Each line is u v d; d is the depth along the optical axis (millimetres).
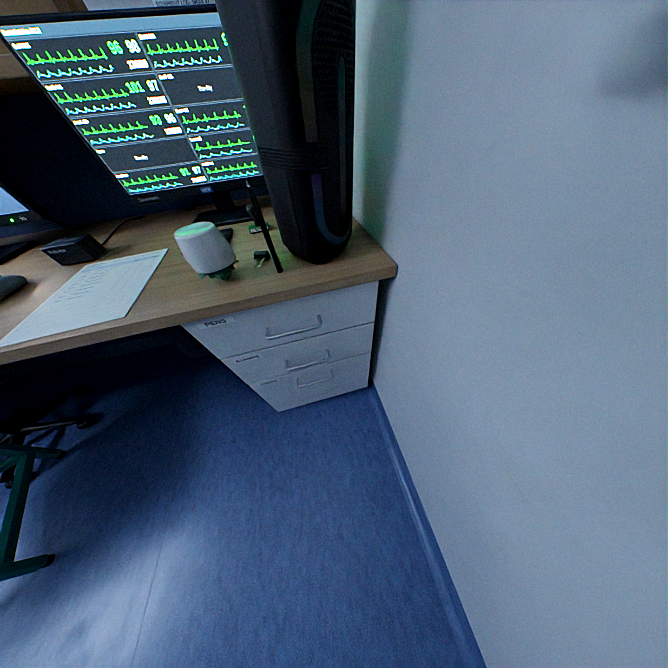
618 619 161
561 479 180
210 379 1103
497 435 245
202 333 409
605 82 105
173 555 661
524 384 194
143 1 2641
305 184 285
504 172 165
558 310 152
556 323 155
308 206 308
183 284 407
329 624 547
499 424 237
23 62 380
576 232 131
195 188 583
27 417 1016
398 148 299
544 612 237
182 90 449
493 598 343
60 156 619
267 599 584
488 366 232
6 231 716
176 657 533
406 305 401
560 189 134
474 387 264
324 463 797
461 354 274
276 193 322
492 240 190
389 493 720
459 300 253
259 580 610
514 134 152
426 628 530
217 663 522
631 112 100
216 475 801
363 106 372
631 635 155
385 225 405
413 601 560
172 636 555
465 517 372
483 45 157
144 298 384
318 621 551
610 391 134
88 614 593
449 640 515
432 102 218
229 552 655
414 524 661
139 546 682
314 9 183
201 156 536
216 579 618
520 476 225
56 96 416
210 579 619
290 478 774
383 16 259
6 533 632
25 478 742
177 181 561
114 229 668
